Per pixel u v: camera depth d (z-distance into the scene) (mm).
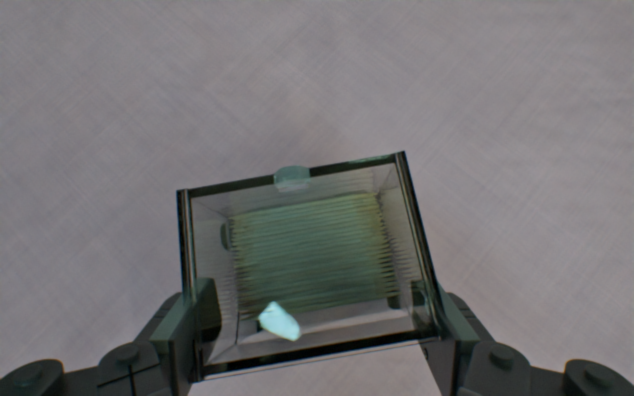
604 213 204
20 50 254
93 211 220
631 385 72
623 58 228
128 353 79
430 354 107
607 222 203
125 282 208
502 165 214
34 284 211
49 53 252
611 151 213
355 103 230
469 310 109
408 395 186
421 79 232
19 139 236
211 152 226
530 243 202
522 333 190
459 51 236
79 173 227
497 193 210
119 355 79
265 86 237
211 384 192
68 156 231
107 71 246
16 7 264
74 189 225
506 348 81
